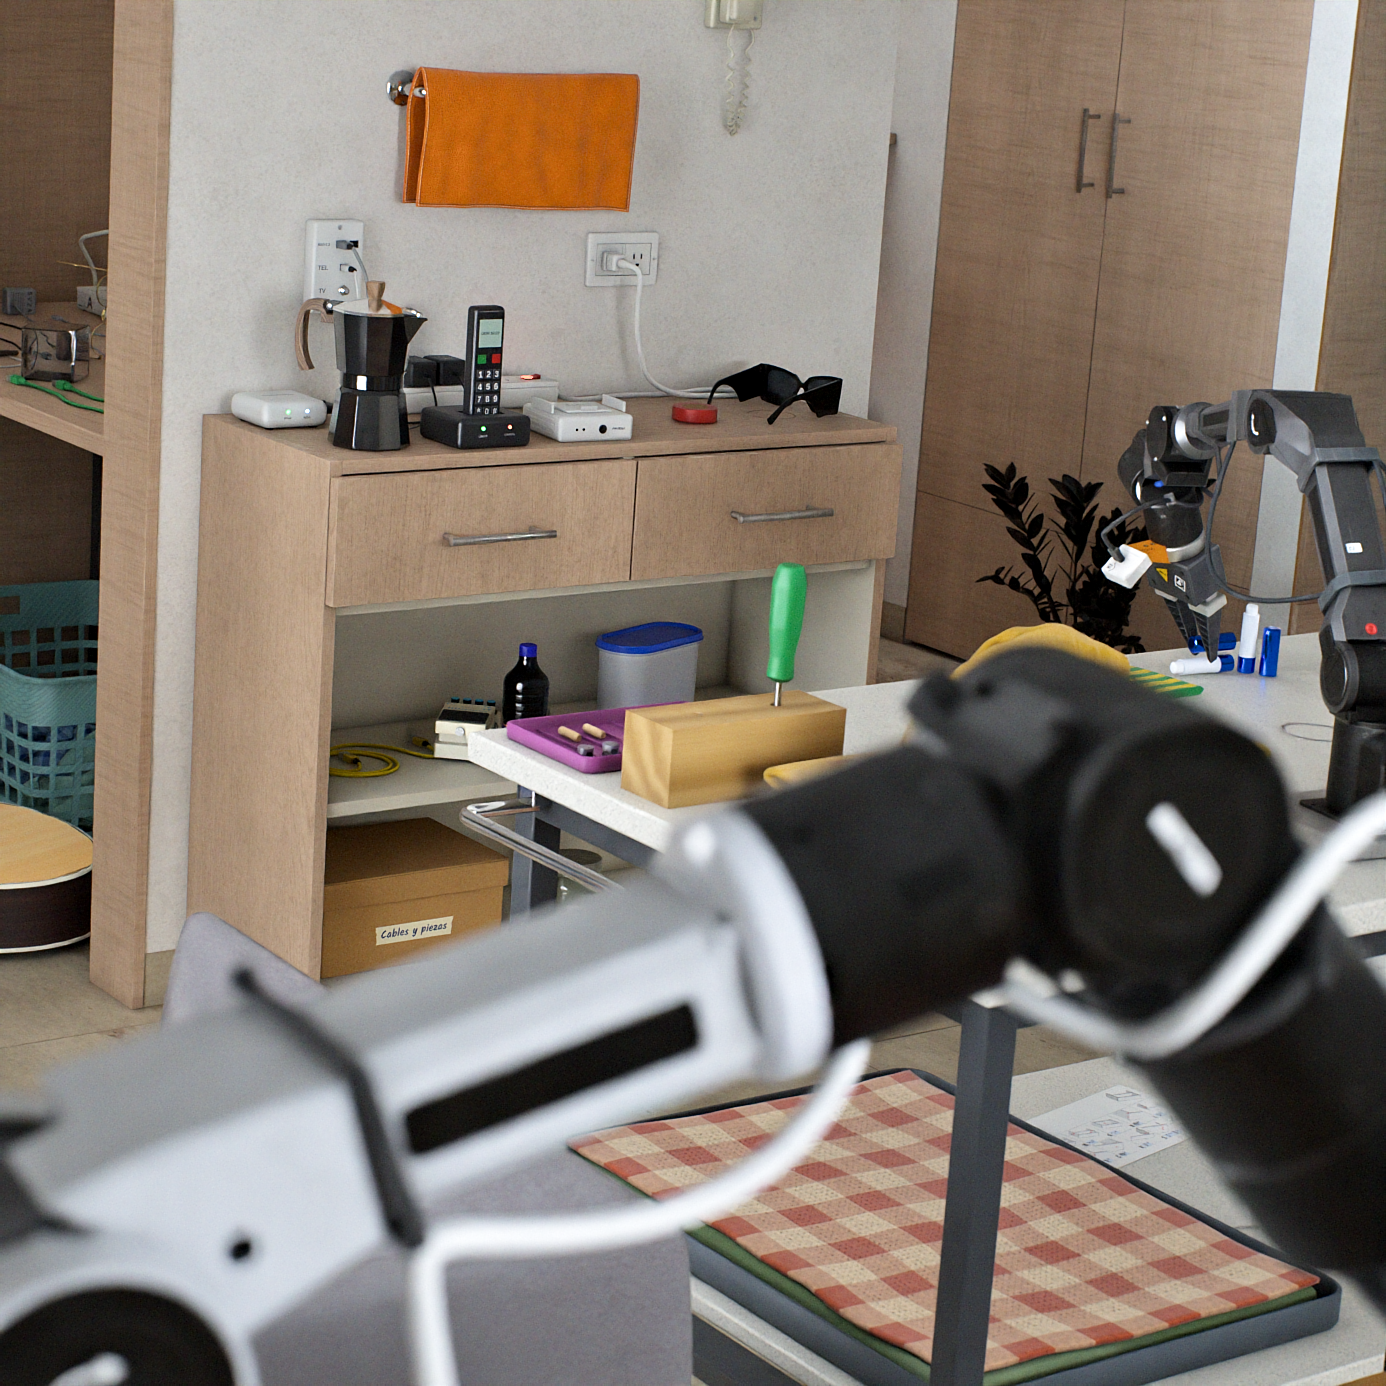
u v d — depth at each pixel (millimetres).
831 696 3270
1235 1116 741
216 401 4334
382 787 4287
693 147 4691
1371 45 5734
